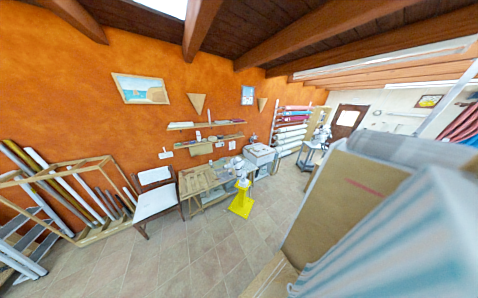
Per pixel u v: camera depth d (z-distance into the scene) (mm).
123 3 682
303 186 2328
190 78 1374
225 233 1450
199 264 1169
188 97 1449
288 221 1629
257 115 2284
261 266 1173
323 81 2336
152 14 763
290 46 831
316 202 731
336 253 489
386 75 1643
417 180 294
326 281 382
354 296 215
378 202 476
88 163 1185
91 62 937
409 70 1478
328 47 1106
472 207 178
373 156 539
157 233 1420
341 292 262
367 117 3073
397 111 2632
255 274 1117
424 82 1744
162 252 1248
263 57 1080
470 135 1899
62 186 1149
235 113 1962
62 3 558
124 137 1260
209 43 1127
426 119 1120
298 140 3644
